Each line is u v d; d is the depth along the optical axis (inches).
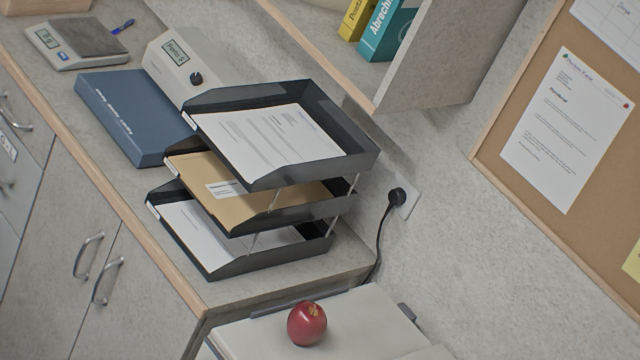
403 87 86.53
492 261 95.39
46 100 103.64
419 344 95.95
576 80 86.62
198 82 104.42
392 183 101.74
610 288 86.74
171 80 106.37
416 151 99.76
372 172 103.85
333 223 99.02
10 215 110.47
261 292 94.41
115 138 102.24
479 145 93.82
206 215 99.25
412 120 99.62
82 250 98.97
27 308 110.51
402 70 84.82
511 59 91.34
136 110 104.32
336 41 92.05
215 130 91.99
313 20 93.38
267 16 111.08
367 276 103.94
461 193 96.79
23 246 109.47
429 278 100.62
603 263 87.09
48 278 106.93
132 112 103.83
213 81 104.73
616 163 85.15
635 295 85.47
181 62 106.41
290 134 96.03
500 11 87.87
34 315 109.72
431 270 100.33
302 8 94.31
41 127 104.26
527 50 90.14
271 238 100.25
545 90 88.72
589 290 88.96
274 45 110.92
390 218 103.01
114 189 97.44
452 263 98.52
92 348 103.04
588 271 87.91
